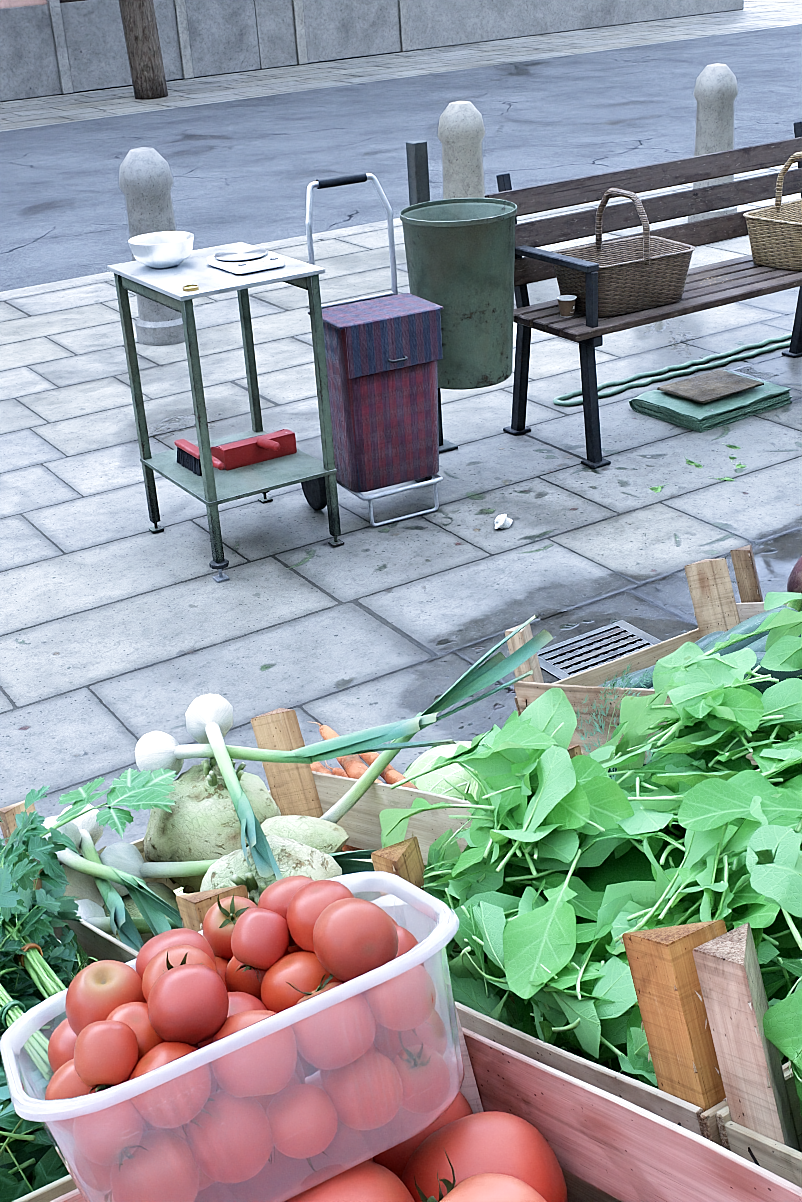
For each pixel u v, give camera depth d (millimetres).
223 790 1270
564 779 837
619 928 765
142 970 685
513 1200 604
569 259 4518
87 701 3489
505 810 863
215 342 6318
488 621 3742
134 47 14605
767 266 5070
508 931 784
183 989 617
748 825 733
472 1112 745
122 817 1206
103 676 3599
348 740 1213
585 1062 714
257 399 4447
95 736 3338
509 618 3750
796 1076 600
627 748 992
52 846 975
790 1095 651
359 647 3655
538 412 5211
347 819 1353
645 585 3877
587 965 759
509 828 848
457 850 909
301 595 3951
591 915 826
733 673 946
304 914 670
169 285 3818
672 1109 658
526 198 4720
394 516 4416
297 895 681
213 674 3574
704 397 5003
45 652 3737
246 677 3549
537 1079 705
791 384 5321
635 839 876
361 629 3745
